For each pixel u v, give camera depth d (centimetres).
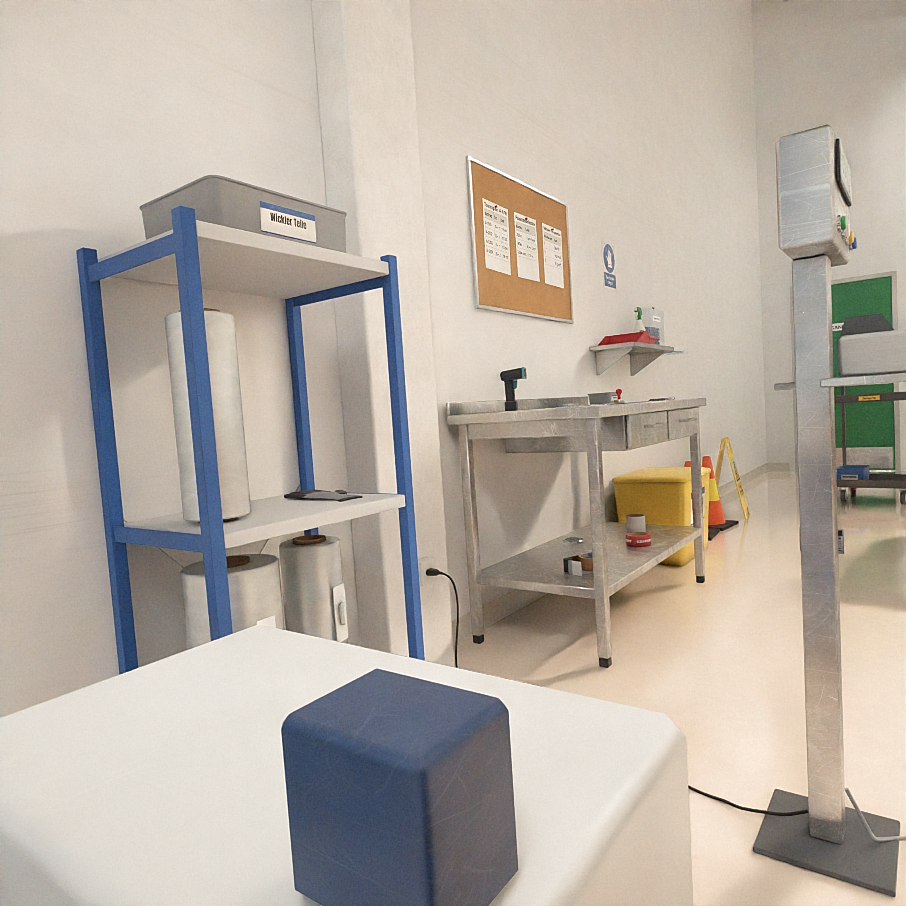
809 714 131.5
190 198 138.9
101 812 22.3
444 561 234.0
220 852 19.8
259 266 152.0
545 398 318.8
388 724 16.3
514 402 261.6
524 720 26.9
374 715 16.8
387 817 15.0
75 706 31.3
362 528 212.4
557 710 27.6
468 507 256.8
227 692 31.7
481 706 16.9
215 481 127.2
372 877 15.5
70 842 20.8
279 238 141.2
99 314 147.7
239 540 131.7
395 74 216.0
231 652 37.3
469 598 260.9
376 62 208.6
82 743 27.4
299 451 196.8
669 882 24.3
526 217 311.1
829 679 128.8
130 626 152.4
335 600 170.4
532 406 307.9
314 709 17.4
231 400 142.9
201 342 125.2
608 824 20.7
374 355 205.9
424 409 225.9
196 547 130.3
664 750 24.9
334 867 16.2
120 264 137.3
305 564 167.1
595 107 381.7
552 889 17.9
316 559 167.7
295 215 151.4
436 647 229.5
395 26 216.3
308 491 183.8
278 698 30.6
